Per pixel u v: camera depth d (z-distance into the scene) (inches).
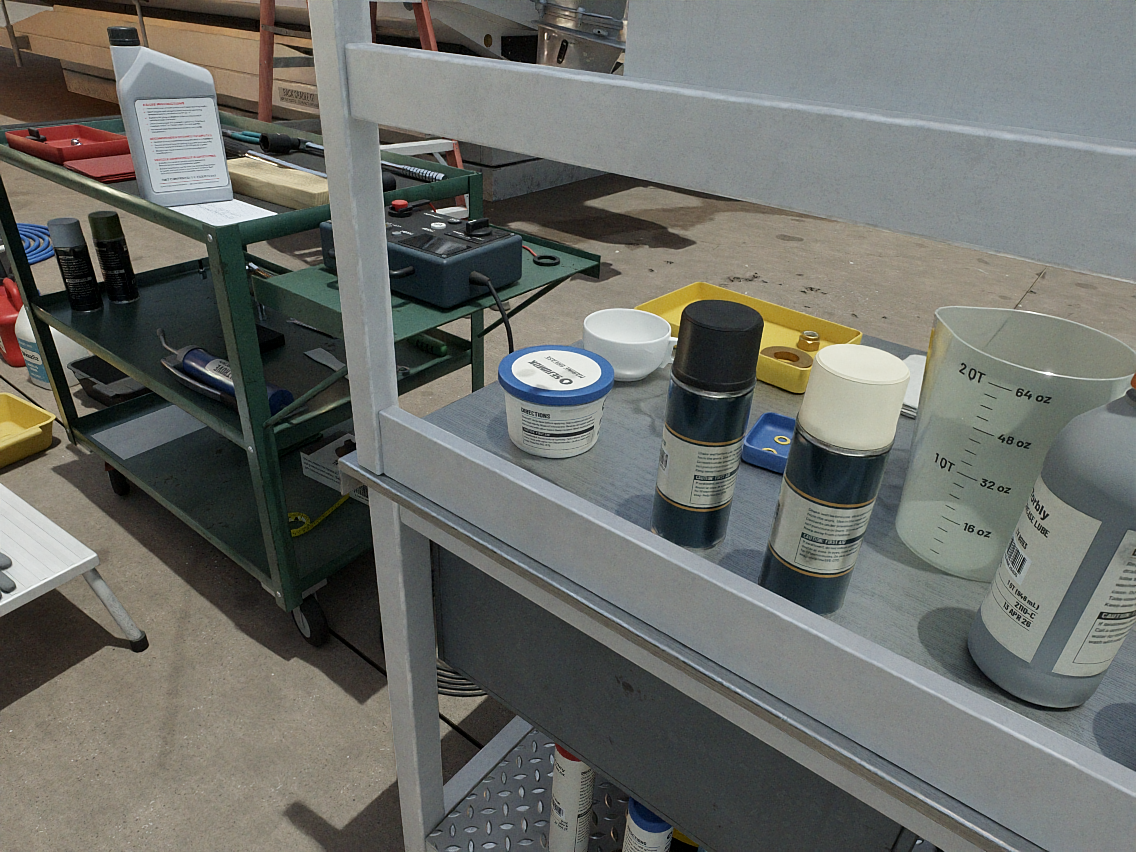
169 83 46.42
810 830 24.80
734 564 25.06
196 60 209.34
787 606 19.52
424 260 41.56
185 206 49.83
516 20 142.16
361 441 28.22
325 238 45.97
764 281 144.60
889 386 19.07
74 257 66.60
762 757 24.91
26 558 55.24
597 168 17.52
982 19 12.79
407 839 42.03
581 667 29.27
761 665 20.28
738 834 27.18
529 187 195.01
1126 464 17.05
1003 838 17.28
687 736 26.88
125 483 76.32
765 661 20.14
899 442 32.43
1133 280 12.08
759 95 15.12
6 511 59.63
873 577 24.82
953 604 23.89
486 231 44.53
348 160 22.66
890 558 25.70
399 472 27.84
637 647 23.80
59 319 67.65
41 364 94.16
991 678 21.04
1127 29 11.72
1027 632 19.81
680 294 43.74
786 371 35.59
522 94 18.02
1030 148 12.25
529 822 41.72
